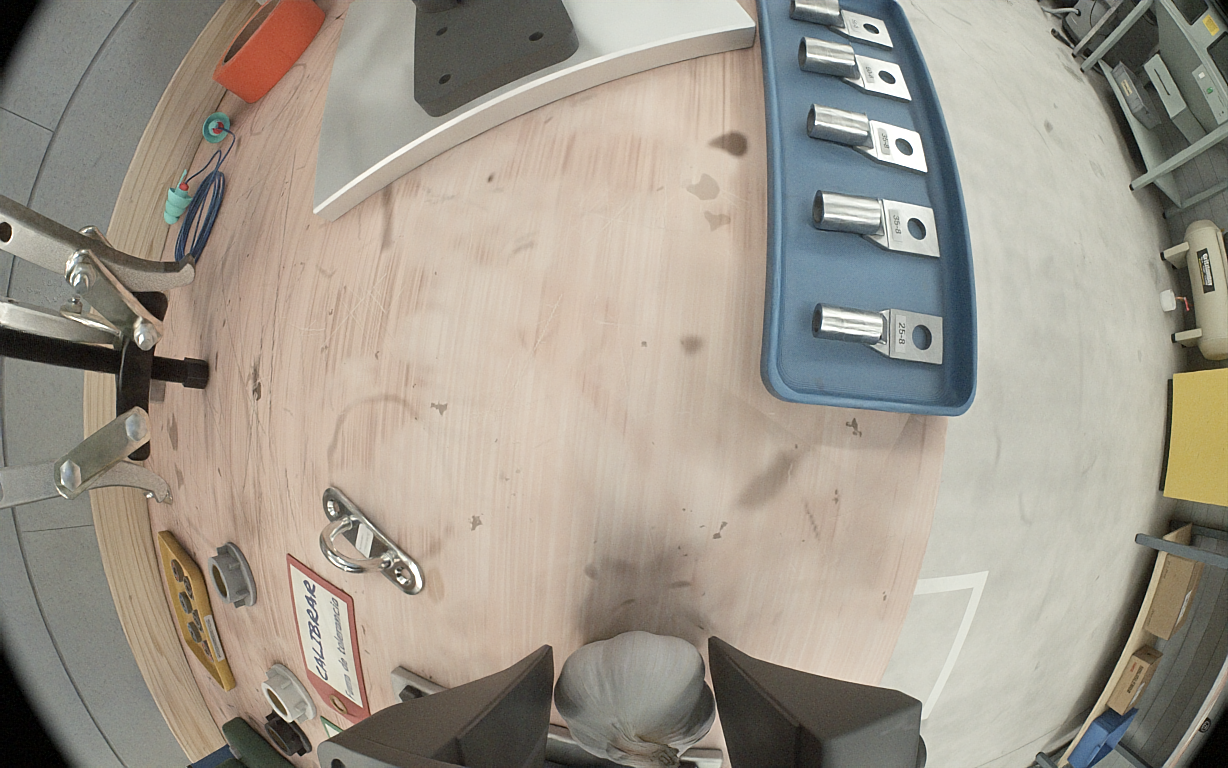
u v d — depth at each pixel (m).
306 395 0.145
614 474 0.123
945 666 0.748
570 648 0.119
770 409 0.118
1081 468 0.727
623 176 0.132
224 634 0.152
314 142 0.164
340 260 0.148
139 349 0.104
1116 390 0.709
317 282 0.150
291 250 0.156
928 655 0.770
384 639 0.130
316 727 0.133
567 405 0.127
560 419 0.127
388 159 0.132
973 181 0.881
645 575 0.118
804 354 0.114
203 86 0.185
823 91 0.120
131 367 0.099
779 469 0.116
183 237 0.185
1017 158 0.852
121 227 0.142
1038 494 0.761
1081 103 0.777
